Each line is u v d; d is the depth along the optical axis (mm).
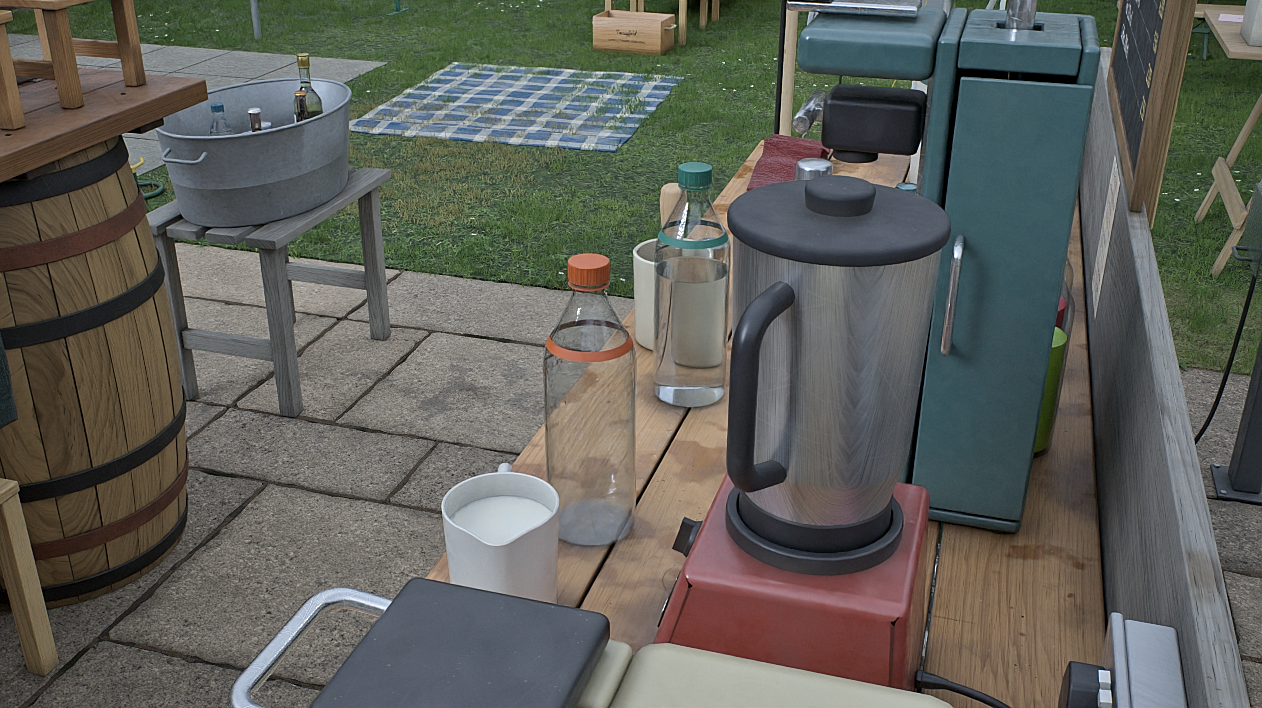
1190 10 1371
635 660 615
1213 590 754
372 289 3560
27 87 2391
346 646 2378
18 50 7182
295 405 3189
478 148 5421
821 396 815
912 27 1055
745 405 780
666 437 1369
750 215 819
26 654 2282
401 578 2576
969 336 1110
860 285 777
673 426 1392
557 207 4656
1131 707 712
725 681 595
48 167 2111
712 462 1321
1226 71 6828
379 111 5952
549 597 1030
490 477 1056
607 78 6608
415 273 4106
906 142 1107
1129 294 1258
